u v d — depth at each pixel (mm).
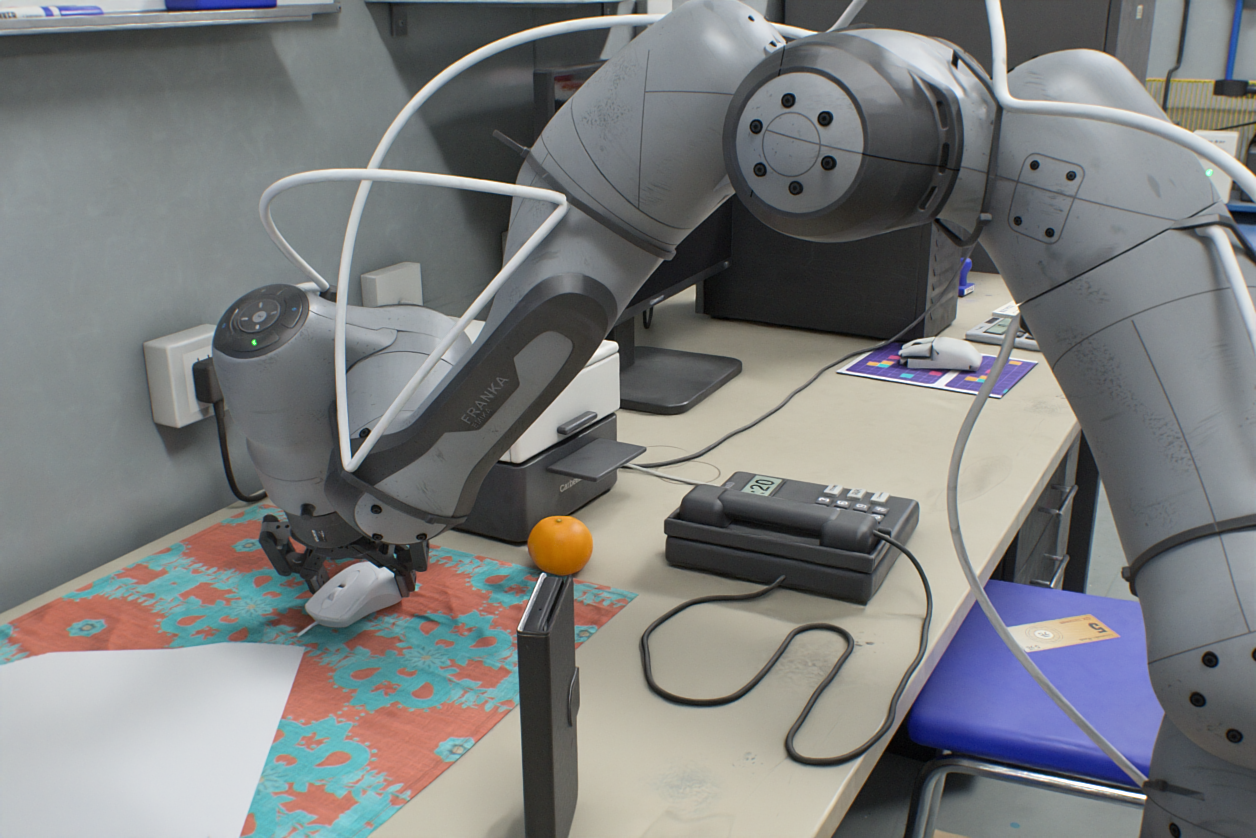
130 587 1168
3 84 1072
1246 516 573
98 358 1202
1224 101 4316
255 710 968
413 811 855
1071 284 619
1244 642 550
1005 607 1688
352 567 1130
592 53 1903
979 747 1426
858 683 1006
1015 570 1995
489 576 1186
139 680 1007
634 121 720
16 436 1137
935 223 703
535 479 1240
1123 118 552
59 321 1158
